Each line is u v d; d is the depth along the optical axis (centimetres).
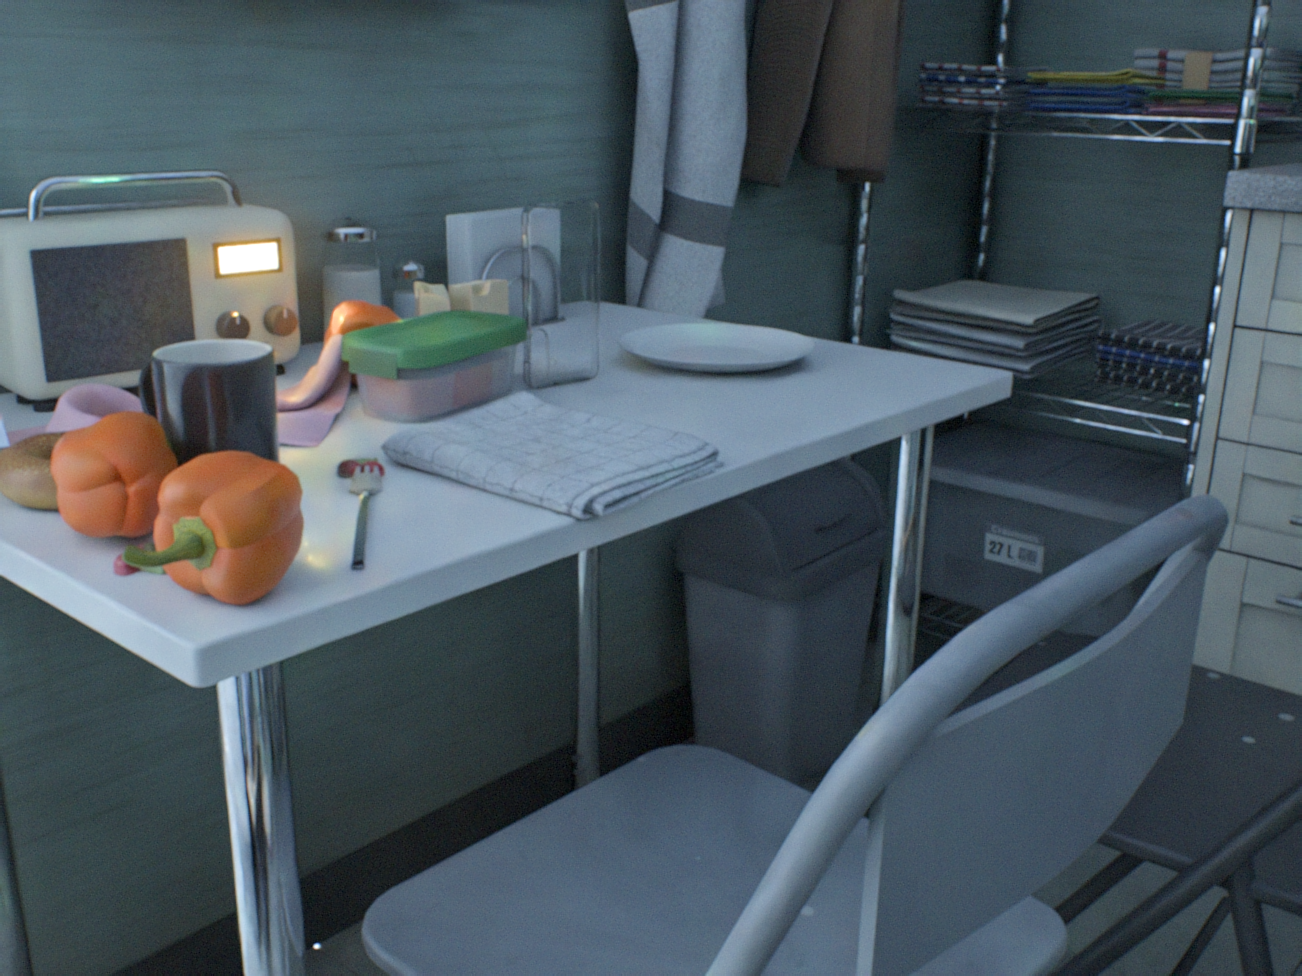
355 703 153.5
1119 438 233.4
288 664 144.9
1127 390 230.5
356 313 116.0
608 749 191.8
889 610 135.7
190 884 141.3
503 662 171.2
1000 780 60.4
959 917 61.0
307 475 93.2
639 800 104.0
